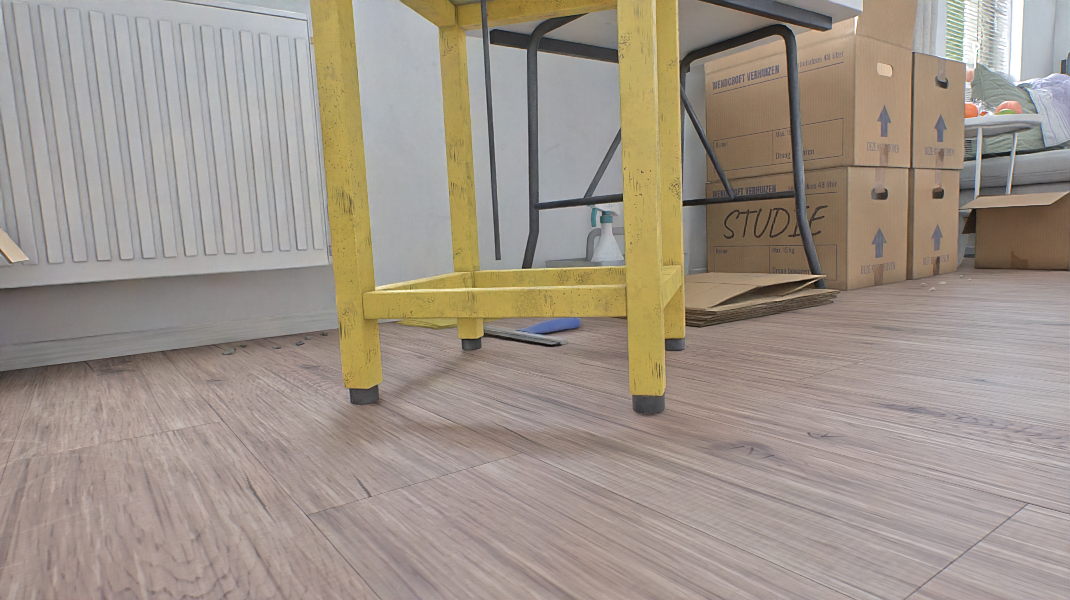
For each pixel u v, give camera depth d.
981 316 1.199
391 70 1.518
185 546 0.429
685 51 1.777
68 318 1.188
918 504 0.437
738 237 1.984
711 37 1.655
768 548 0.388
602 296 0.678
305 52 1.270
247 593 0.367
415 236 1.583
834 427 0.606
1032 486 0.456
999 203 2.032
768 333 1.130
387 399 0.797
